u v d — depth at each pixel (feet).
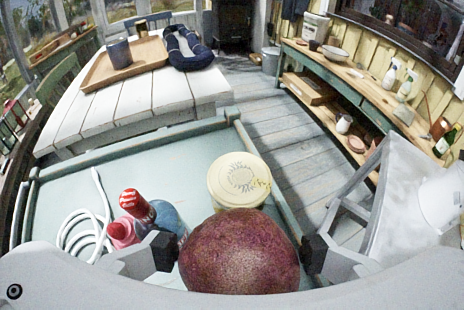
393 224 0.892
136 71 1.395
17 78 8.950
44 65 3.130
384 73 2.880
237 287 0.205
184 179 0.904
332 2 3.423
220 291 0.204
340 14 3.521
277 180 3.376
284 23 5.560
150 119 1.298
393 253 0.760
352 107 4.170
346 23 3.256
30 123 2.332
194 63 1.358
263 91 5.426
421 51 1.971
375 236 0.861
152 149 1.029
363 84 2.761
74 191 0.796
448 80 1.473
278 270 0.228
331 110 4.239
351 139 3.501
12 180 1.589
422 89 2.119
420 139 1.853
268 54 5.521
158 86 1.275
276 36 6.340
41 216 0.640
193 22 7.209
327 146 3.981
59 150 1.037
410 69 2.234
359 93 2.745
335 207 2.524
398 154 1.316
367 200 3.034
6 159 1.533
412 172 1.174
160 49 1.837
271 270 0.224
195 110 1.376
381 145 1.656
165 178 0.902
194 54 1.667
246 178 0.518
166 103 1.120
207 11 6.935
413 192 1.039
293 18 4.605
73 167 0.866
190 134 1.090
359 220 2.773
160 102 1.129
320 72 3.540
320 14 3.869
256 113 4.682
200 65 1.387
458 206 0.589
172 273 0.601
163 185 0.874
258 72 6.326
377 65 3.013
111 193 0.819
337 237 2.604
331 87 4.688
